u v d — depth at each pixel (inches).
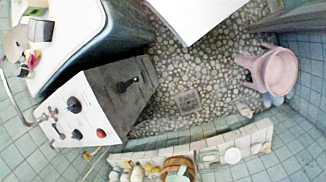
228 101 35.68
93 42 11.95
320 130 12.90
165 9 10.85
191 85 36.36
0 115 10.23
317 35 10.25
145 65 29.02
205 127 37.50
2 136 9.48
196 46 32.32
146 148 39.71
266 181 15.07
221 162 25.33
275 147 20.45
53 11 10.81
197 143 26.82
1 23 10.21
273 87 20.99
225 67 32.57
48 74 14.51
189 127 41.62
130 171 31.16
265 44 24.88
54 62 13.44
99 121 12.42
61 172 18.88
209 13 10.17
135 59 24.51
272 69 20.87
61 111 13.66
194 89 36.56
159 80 37.69
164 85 37.94
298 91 22.07
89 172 24.73
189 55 33.49
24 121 11.24
